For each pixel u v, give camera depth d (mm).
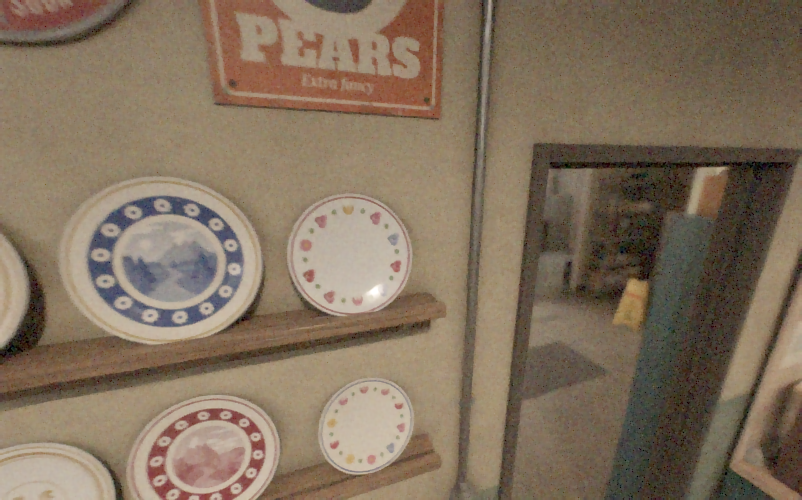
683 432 1313
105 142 438
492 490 928
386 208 584
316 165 535
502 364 803
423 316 586
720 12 727
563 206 7991
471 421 822
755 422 1325
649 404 1816
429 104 565
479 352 767
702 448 1281
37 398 494
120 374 507
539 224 707
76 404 514
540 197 688
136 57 425
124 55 421
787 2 787
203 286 502
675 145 794
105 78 421
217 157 486
